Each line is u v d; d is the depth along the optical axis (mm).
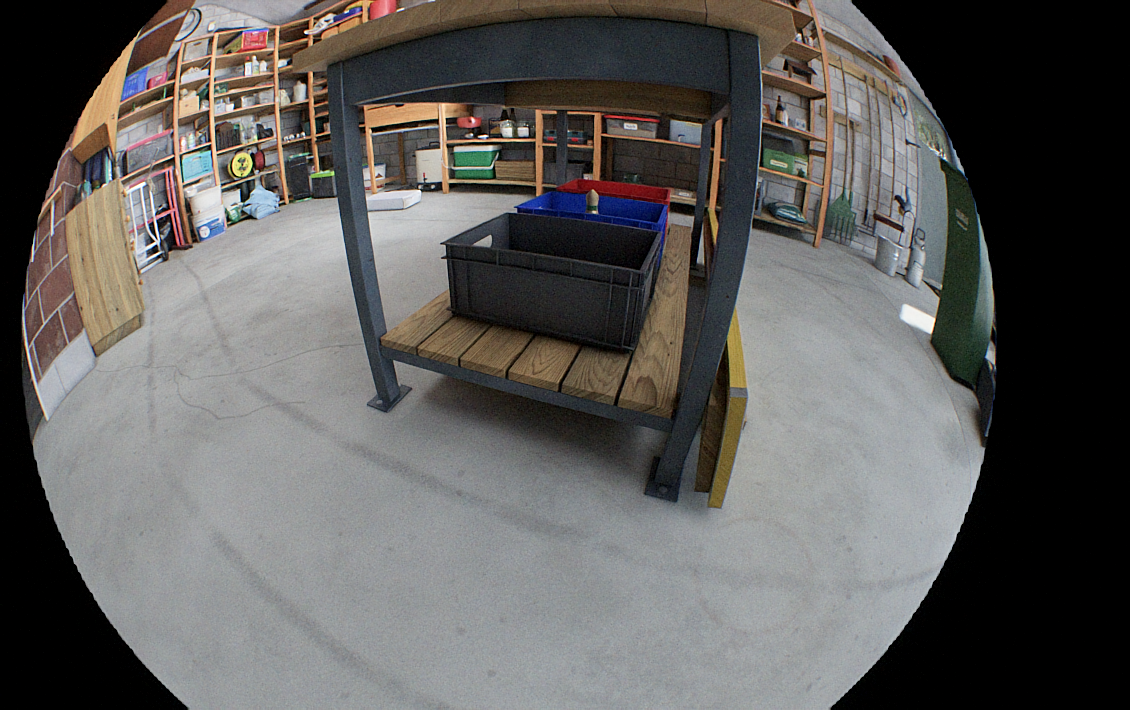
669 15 294
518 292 761
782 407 820
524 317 783
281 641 389
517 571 540
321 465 722
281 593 467
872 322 1198
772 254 1880
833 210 2171
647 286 794
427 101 754
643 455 737
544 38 387
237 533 552
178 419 806
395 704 334
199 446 732
